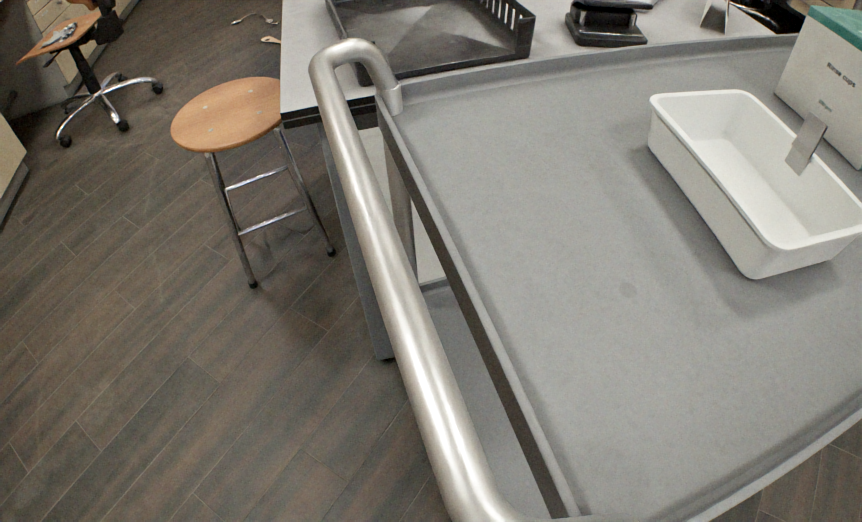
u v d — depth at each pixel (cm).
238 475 104.5
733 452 23.4
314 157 180.0
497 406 62.2
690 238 34.0
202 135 106.1
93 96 209.7
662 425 25.1
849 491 86.1
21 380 122.4
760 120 37.3
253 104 113.2
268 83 119.3
